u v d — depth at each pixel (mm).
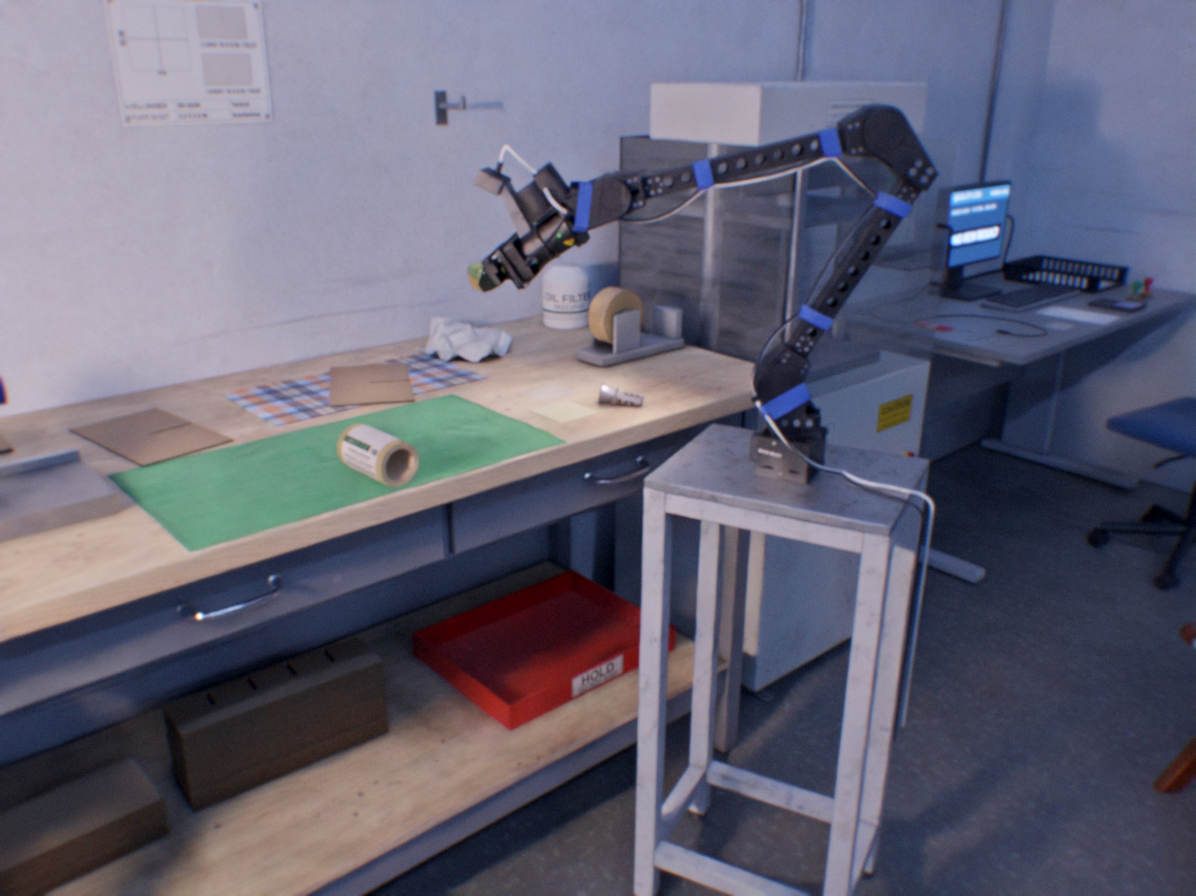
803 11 2796
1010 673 2623
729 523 1546
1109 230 3733
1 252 1695
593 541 2850
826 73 2957
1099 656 2701
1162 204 3577
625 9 2412
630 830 2080
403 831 1729
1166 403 3258
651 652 1693
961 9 3314
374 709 1950
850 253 1505
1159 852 2027
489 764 1896
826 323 1527
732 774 2037
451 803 1795
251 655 2224
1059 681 2590
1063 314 3204
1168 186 3549
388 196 2137
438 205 2223
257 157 1933
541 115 2337
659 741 1761
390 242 2170
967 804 2157
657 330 2209
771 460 1582
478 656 2234
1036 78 3747
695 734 2036
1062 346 2889
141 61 1752
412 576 2459
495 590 2524
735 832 2076
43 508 1323
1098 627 2840
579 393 1893
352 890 1689
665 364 2079
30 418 1749
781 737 2370
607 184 1429
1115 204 3696
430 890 1927
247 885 1614
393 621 2381
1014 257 4012
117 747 1939
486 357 2124
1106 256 3762
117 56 1726
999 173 3759
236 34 1843
